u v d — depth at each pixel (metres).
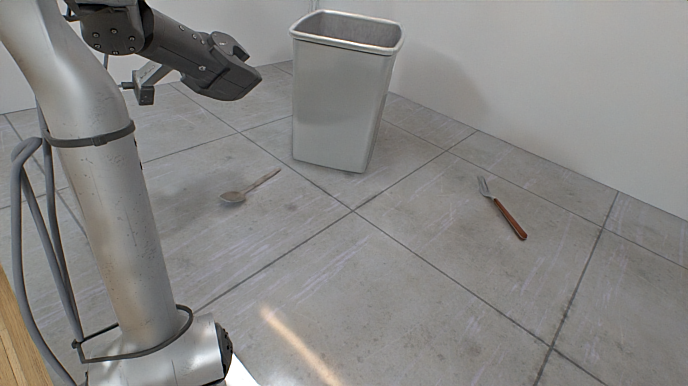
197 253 0.589
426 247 0.669
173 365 0.311
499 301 0.588
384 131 1.035
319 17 0.855
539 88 0.963
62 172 0.710
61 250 0.279
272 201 0.720
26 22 0.180
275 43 1.347
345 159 0.820
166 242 0.600
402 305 0.558
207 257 0.585
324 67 0.694
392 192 0.797
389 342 0.505
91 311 0.486
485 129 1.111
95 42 0.412
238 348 0.471
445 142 1.027
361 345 0.496
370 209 0.739
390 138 1.004
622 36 0.807
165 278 0.293
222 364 0.349
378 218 0.719
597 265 0.689
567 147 0.972
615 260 0.707
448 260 0.649
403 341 0.509
